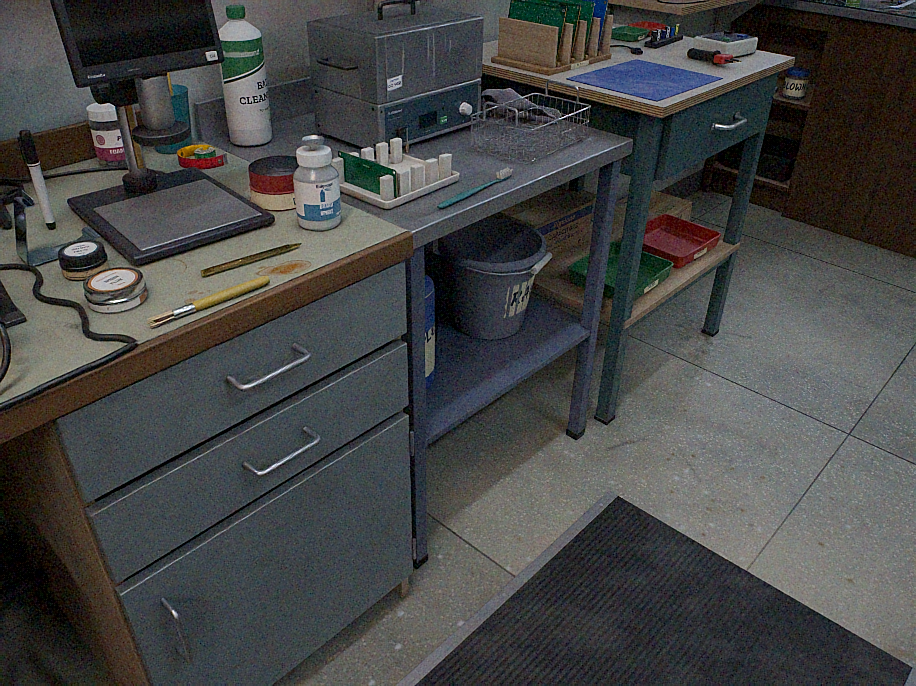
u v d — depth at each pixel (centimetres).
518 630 137.7
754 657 133.3
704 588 146.1
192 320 82.9
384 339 107.0
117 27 87.0
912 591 145.8
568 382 202.5
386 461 119.1
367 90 127.1
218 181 112.9
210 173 119.7
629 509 163.7
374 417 112.4
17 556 145.5
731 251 205.0
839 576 148.9
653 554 153.1
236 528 99.6
